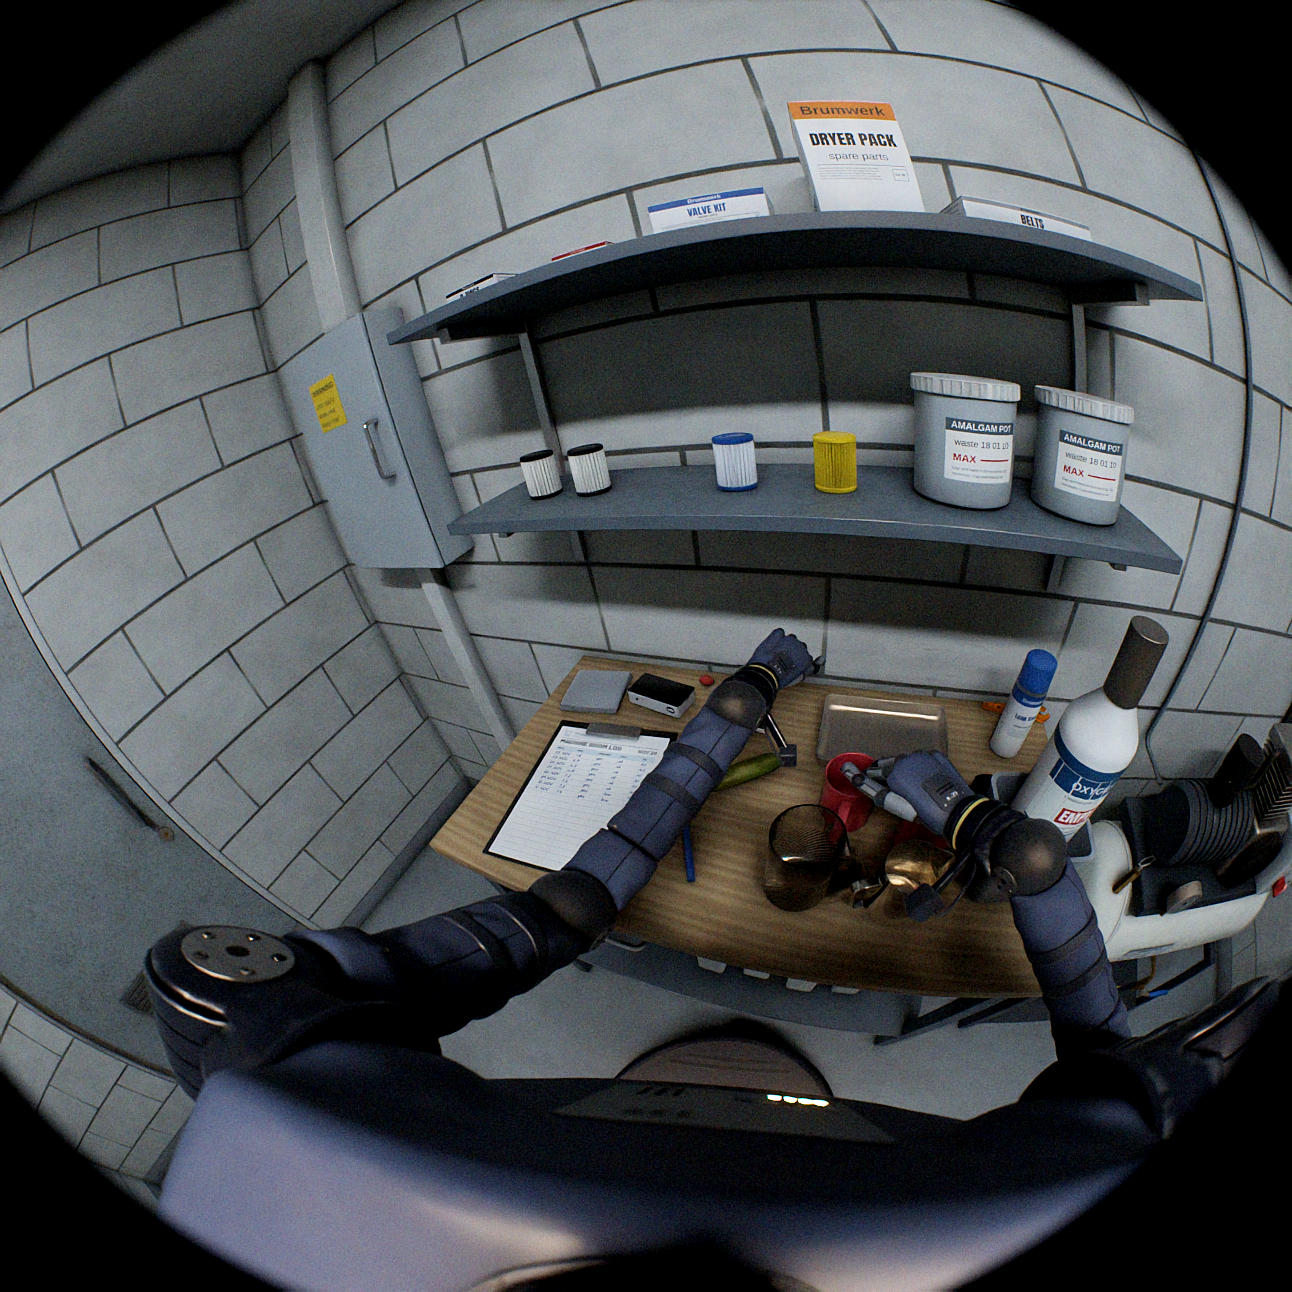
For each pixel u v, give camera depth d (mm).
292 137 420
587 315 621
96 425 542
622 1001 1070
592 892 399
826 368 536
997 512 398
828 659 817
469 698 1452
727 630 879
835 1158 55
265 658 1093
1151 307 209
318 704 1261
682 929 516
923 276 393
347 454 870
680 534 801
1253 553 248
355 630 1372
